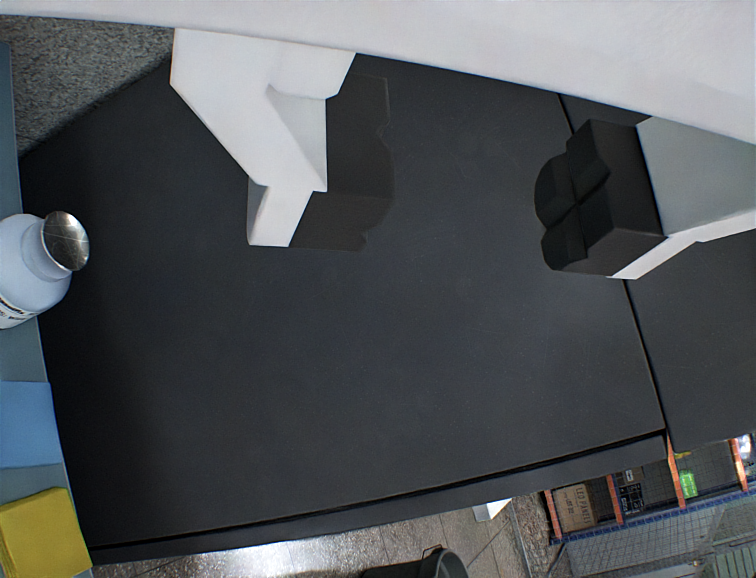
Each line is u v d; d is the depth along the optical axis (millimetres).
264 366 555
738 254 413
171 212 605
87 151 659
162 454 596
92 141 657
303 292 543
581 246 93
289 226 79
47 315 671
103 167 647
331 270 534
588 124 90
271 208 74
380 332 514
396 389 507
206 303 582
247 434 558
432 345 497
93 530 631
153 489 599
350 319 525
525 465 465
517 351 471
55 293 403
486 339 481
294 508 537
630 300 443
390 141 519
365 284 521
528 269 471
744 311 409
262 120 57
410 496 500
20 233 384
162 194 611
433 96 507
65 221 395
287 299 549
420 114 510
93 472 633
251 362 560
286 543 1884
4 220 387
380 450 509
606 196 86
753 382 404
